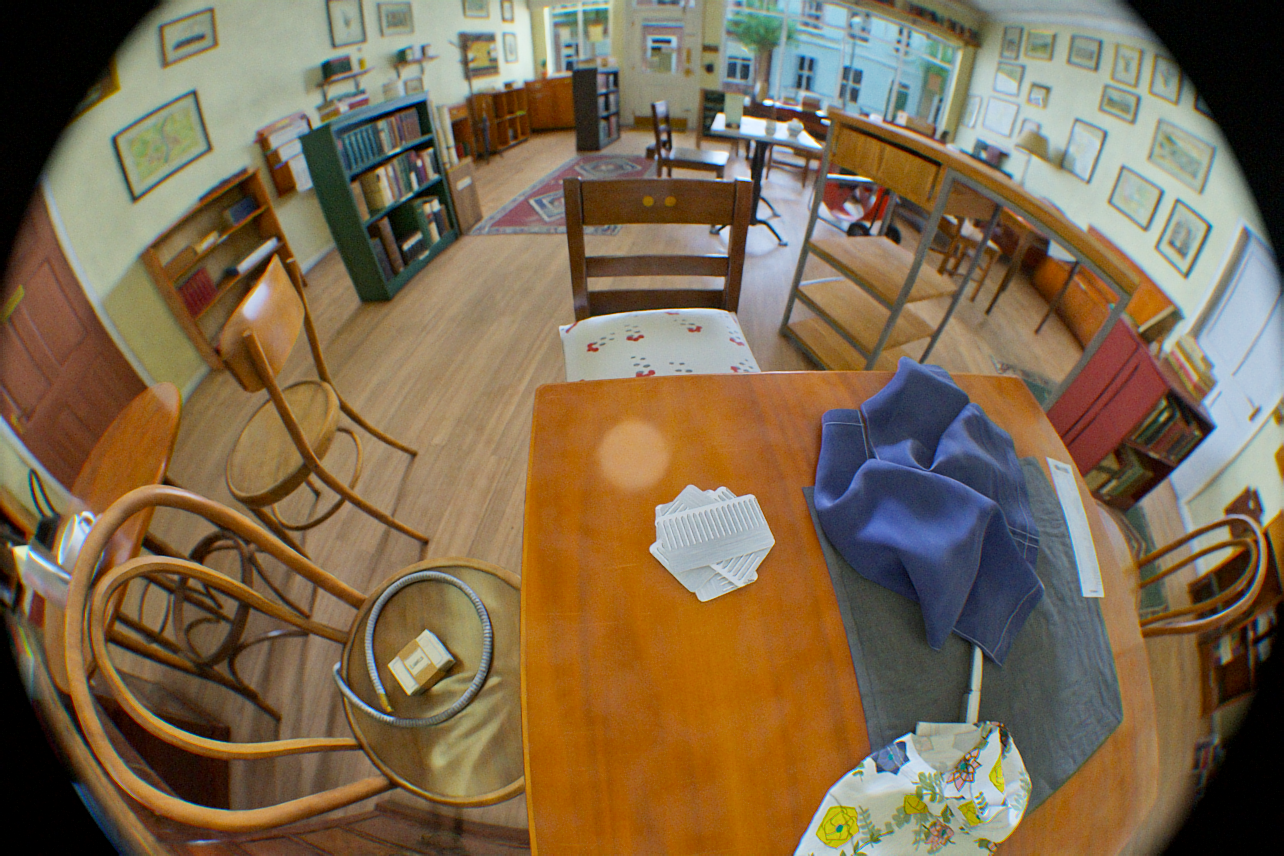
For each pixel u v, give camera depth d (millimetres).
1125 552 517
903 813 165
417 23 2056
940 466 312
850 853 155
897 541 262
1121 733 130
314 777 595
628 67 4405
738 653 260
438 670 455
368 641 482
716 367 662
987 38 2013
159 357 1216
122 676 337
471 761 402
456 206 2202
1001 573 265
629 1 3403
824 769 202
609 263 796
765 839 174
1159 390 567
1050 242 1365
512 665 493
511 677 483
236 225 1414
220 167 1173
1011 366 1648
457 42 2736
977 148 3253
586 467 356
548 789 199
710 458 362
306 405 797
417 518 1118
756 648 262
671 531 317
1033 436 385
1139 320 1381
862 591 283
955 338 1756
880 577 282
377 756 404
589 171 3256
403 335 1682
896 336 1289
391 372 1523
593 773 208
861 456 353
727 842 175
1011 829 110
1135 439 769
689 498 336
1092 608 234
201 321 1495
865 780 187
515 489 1189
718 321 763
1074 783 125
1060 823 103
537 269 1999
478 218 2497
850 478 339
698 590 289
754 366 696
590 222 725
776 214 2580
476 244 2263
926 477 292
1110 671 182
